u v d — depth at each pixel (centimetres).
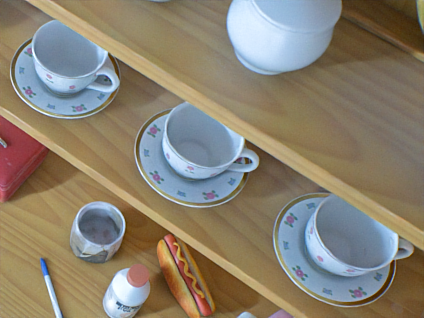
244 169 72.6
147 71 56.4
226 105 53.9
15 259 107.9
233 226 73.3
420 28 59.9
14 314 103.5
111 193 115.2
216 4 59.3
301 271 69.2
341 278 69.8
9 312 103.6
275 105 54.3
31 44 80.7
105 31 56.7
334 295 68.1
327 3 50.2
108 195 115.0
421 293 71.3
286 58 51.5
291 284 70.6
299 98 54.9
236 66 56.0
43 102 76.9
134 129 78.5
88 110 76.7
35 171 116.1
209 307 101.7
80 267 108.1
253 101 54.4
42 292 105.6
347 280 69.4
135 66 56.9
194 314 101.9
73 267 108.0
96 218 109.1
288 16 49.5
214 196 72.6
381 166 52.3
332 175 51.5
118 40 56.3
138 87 81.5
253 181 76.4
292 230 71.5
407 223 50.1
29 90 77.5
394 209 50.5
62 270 107.6
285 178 76.9
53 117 78.4
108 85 78.8
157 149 75.2
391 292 71.1
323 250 65.6
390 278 69.4
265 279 70.6
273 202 75.2
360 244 70.8
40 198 113.6
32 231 110.5
